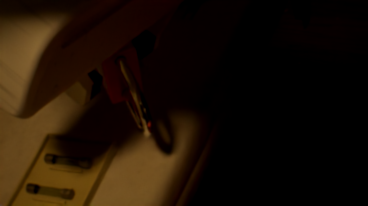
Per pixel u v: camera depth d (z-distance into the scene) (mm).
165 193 493
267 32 618
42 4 372
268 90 1611
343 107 1529
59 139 535
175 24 597
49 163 519
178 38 585
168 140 514
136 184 494
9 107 406
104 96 559
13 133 555
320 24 1715
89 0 378
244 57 581
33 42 372
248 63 590
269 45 1706
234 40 571
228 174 794
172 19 602
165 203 493
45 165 521
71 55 413
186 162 513
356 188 1387
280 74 1636
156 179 494
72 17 372
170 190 497
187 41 580
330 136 1486
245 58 583
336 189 1396
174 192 503
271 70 1650
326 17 1726
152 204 484
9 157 539
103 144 522
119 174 504
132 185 495
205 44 573
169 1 472
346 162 1433
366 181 1392
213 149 549
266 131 1534
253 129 1546
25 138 548
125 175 502
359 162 1426
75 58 418
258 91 1616
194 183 528
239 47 573
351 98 1541
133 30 456
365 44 1638
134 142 520
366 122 1488
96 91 491
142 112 454
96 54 436
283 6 644
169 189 496
